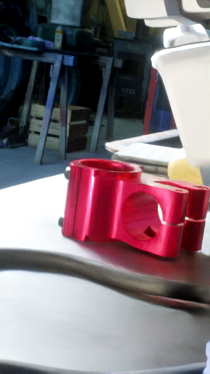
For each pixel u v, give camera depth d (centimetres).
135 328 36.7
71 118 671.6
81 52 669.8
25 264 43.8
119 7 1124.7
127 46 1048.4
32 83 710.9
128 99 1121.0
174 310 39.9
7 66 714.6
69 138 716.9
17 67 721.0
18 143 687.3
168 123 523.8
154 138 107.9
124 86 1053.5
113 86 715.8
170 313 39.4
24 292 39.3
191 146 57.6
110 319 37.3
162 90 523.2
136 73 1092.7
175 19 60.5
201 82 56.9
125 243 51.3
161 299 41.3
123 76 1051.8
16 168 571.0
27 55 612.1
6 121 708.2
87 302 39.2
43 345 33.2
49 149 676.1
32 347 32.8
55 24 683.7
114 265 46.1
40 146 599.0
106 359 32.7
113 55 1054.7
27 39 612.8
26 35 715.8
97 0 1135.6
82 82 1121.1
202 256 50.9
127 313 38.5
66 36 672.5
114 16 1119.2
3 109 704.4
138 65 1045.4
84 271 43.1
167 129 524.6
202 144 57.6
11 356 31.6
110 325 36.6
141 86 1048.2
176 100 56.9
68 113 668.8
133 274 41.7
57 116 671.2
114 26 1120.7
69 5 677.5
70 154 669.2
